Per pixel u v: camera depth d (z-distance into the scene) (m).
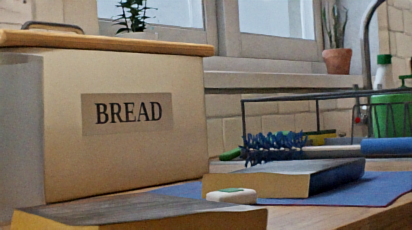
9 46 0.738
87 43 0.811
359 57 2.235
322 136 1.552
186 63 0.961
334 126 1.908
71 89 0.790
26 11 1.071
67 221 0.458
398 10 2.331
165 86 0.922
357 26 2.235
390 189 0.694
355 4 2.236
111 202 0.542
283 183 0.677
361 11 2.226
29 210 0.529
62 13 1.145
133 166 0.866
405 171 0.870
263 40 1.948
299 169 0.723
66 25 0.948
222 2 1.765
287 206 0.625
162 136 0.913
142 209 0.487
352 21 2.244
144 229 0.411
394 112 1.345
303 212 0.581
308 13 2.209
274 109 1.662
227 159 1.304
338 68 2.060
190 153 0.958
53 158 0.764
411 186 0.705
